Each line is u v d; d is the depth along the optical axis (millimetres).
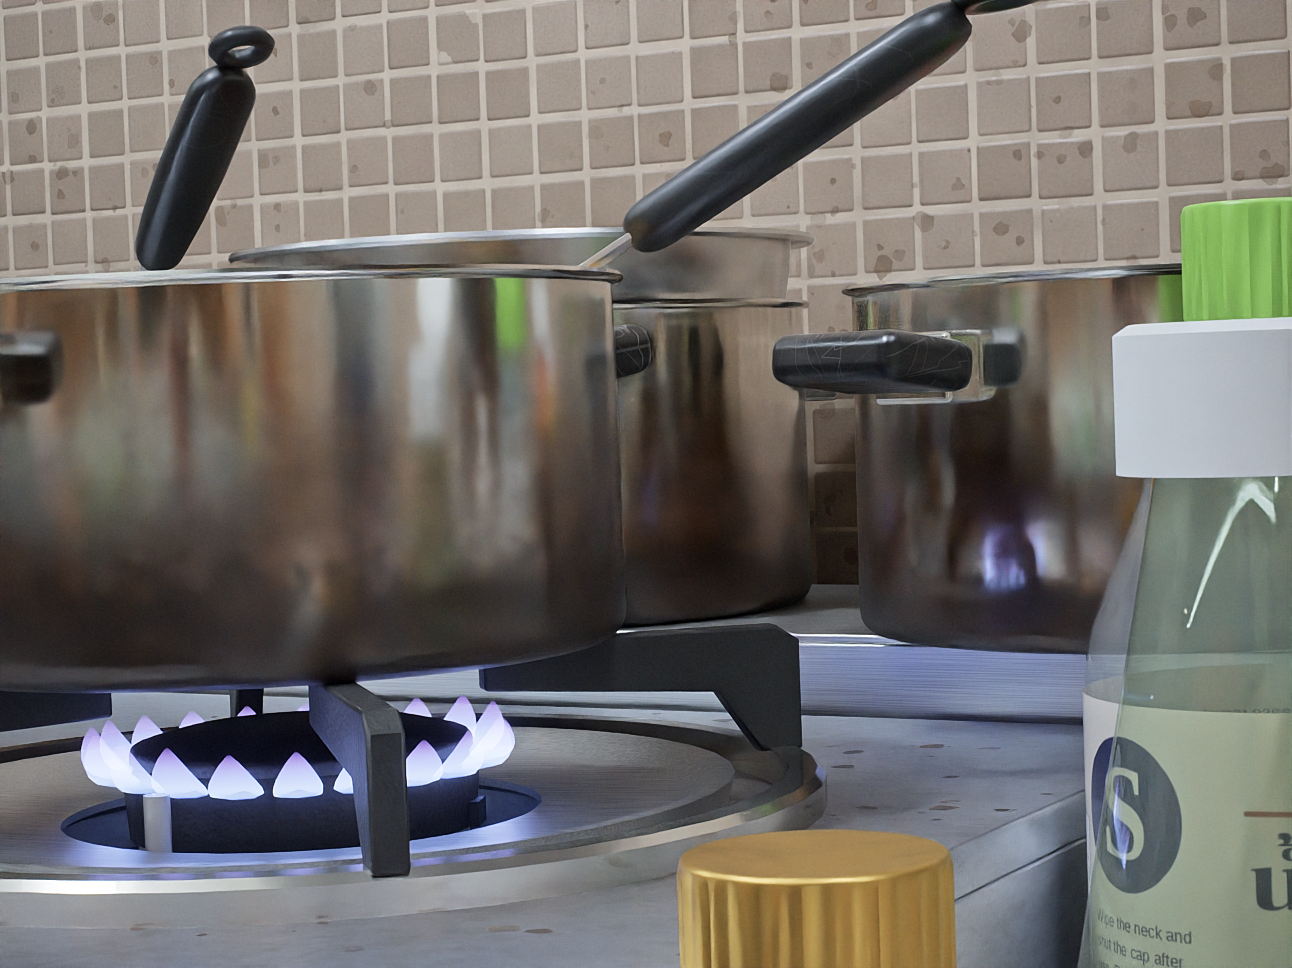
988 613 715
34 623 557
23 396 555
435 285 564
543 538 586
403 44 1085
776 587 867
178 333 547
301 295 550
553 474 590
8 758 705
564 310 595
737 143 603
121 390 549
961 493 720
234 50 916
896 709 779
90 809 646
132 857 571
